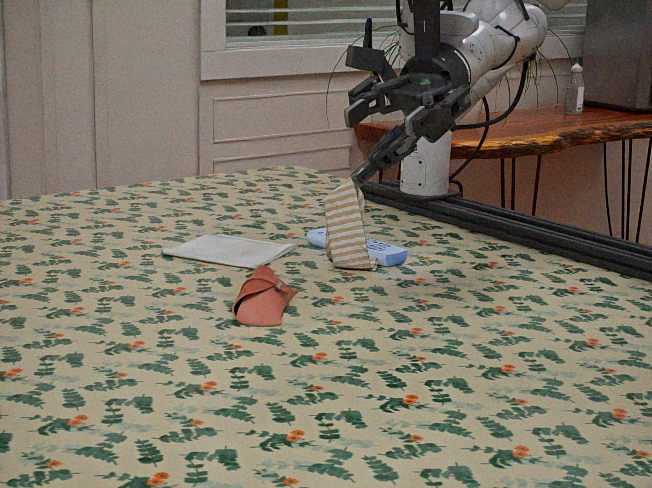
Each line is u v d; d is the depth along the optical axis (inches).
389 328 57.06
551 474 41.67
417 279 65.62
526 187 141.80
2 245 70.18
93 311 58.31
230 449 42.94
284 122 115.19
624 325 58.60
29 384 48.58
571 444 44.26
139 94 103.81
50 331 55.17
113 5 100.13
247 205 82.78
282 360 52.25
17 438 43.33
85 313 57.96
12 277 63.68
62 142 99.98
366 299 61.63
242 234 74.53
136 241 72.03
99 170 102.64
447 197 81.78
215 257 68.15
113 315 57.78
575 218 149.63
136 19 101.88
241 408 46.74
